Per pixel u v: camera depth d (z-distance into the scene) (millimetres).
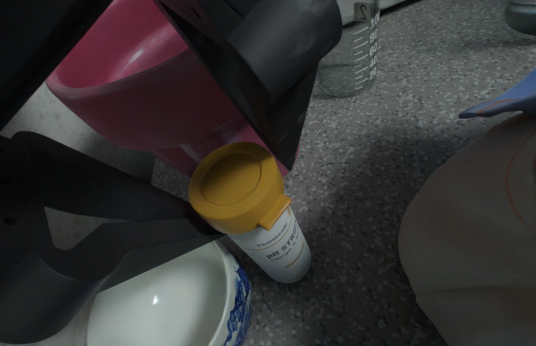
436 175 103
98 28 171
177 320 163
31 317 53
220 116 114
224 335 115
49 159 77
